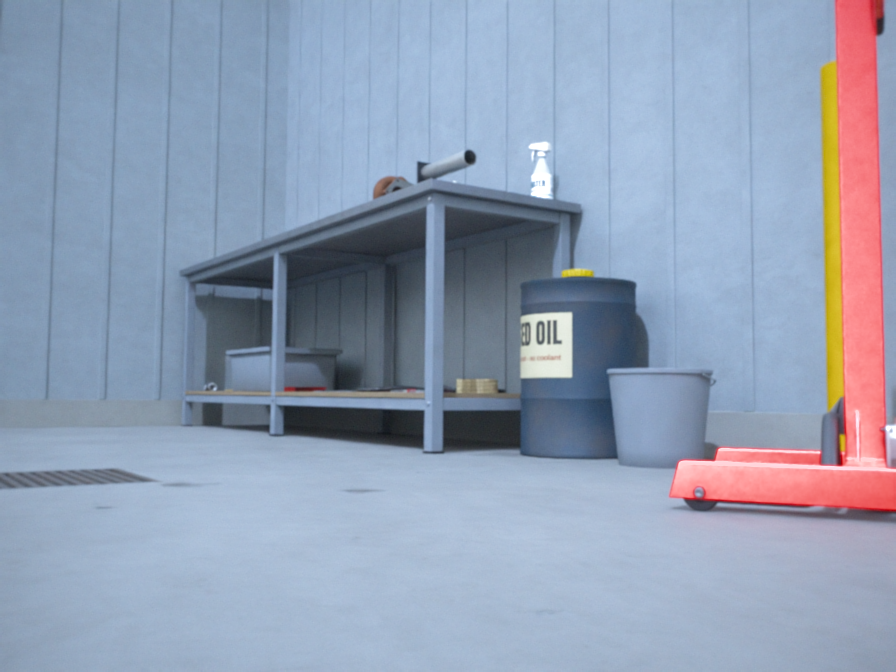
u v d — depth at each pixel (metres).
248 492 1.725
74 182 4.862
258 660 0.644
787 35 2.564
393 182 3.761
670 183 2.902
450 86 4.042
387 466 2.368
